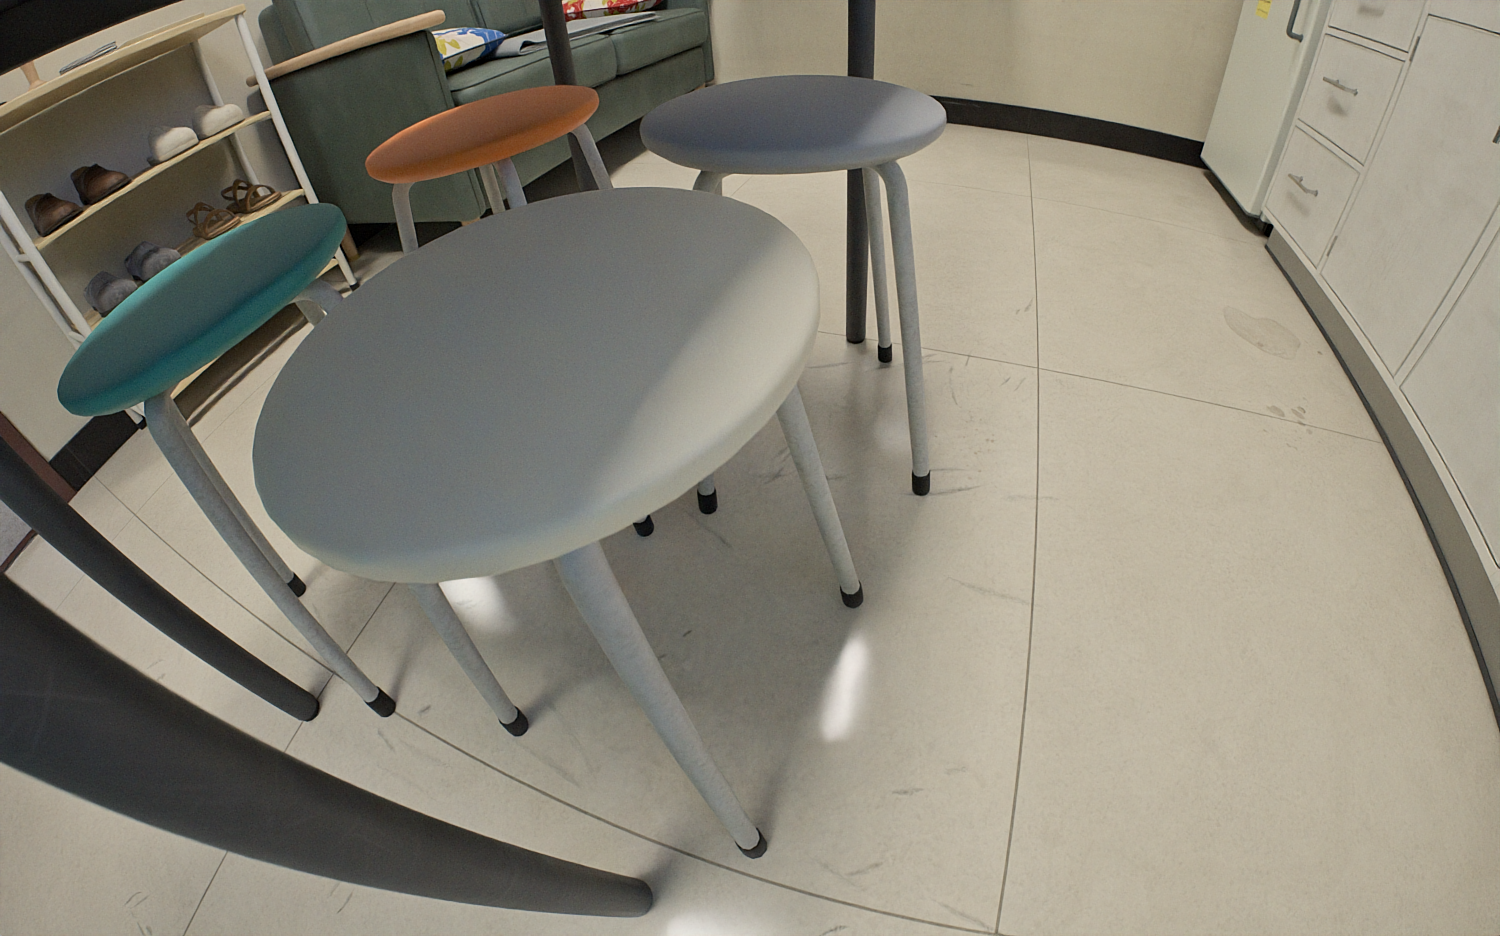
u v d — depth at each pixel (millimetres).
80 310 684
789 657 595
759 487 760
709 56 1927
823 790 497
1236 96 1423
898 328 1014
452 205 1088
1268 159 1240
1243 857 419
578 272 275
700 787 343
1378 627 573
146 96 702
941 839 463
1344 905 364
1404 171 721
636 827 466
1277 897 386
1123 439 820
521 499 174
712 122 466
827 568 673
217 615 575
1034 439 820
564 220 324
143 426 858
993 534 705
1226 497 737
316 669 543
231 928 321
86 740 61
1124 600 632
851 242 844
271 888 362
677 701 294
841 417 853
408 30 791
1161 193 1571
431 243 317
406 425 197
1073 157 1758
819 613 632
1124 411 863
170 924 300
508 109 592
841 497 748
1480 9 480
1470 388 575
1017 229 1318
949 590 651
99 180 572
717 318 241
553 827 459
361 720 509
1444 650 535
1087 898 415
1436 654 534
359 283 1241
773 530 712
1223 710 528
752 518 725
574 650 593
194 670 512
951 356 957
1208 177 1740
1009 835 462
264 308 313
